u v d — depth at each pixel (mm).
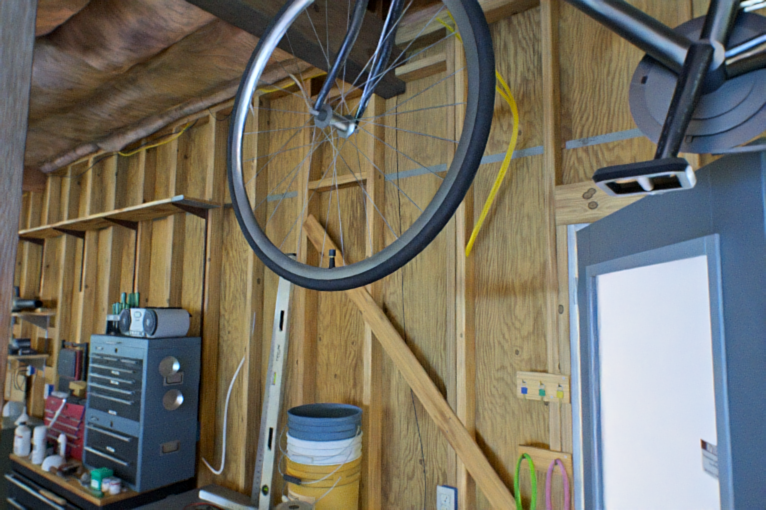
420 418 2053
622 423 1293
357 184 2333
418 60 2217
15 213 1067
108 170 3952
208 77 2606
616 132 1689
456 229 1928
